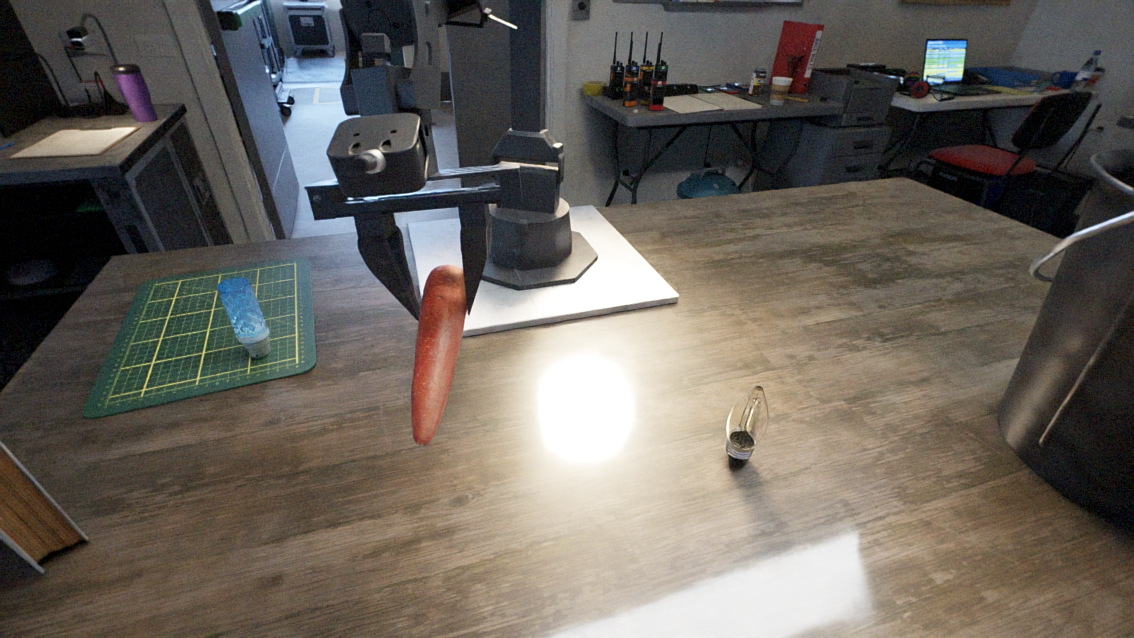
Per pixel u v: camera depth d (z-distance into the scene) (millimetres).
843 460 499
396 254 404
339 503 441
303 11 6611
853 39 2961
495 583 388
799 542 425
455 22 378
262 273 752
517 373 590
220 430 504
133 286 716
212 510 432
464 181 2689
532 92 659
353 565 396
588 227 900
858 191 1135
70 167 1395
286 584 383
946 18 3103
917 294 769
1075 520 451
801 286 777
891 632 368
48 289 1999
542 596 381
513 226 714
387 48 306
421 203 365
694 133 2944
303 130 4483
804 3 2734
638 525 433
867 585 396
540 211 740
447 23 377
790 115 2408
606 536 424
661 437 516
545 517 436
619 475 475
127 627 355
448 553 407
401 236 413
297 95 5619
